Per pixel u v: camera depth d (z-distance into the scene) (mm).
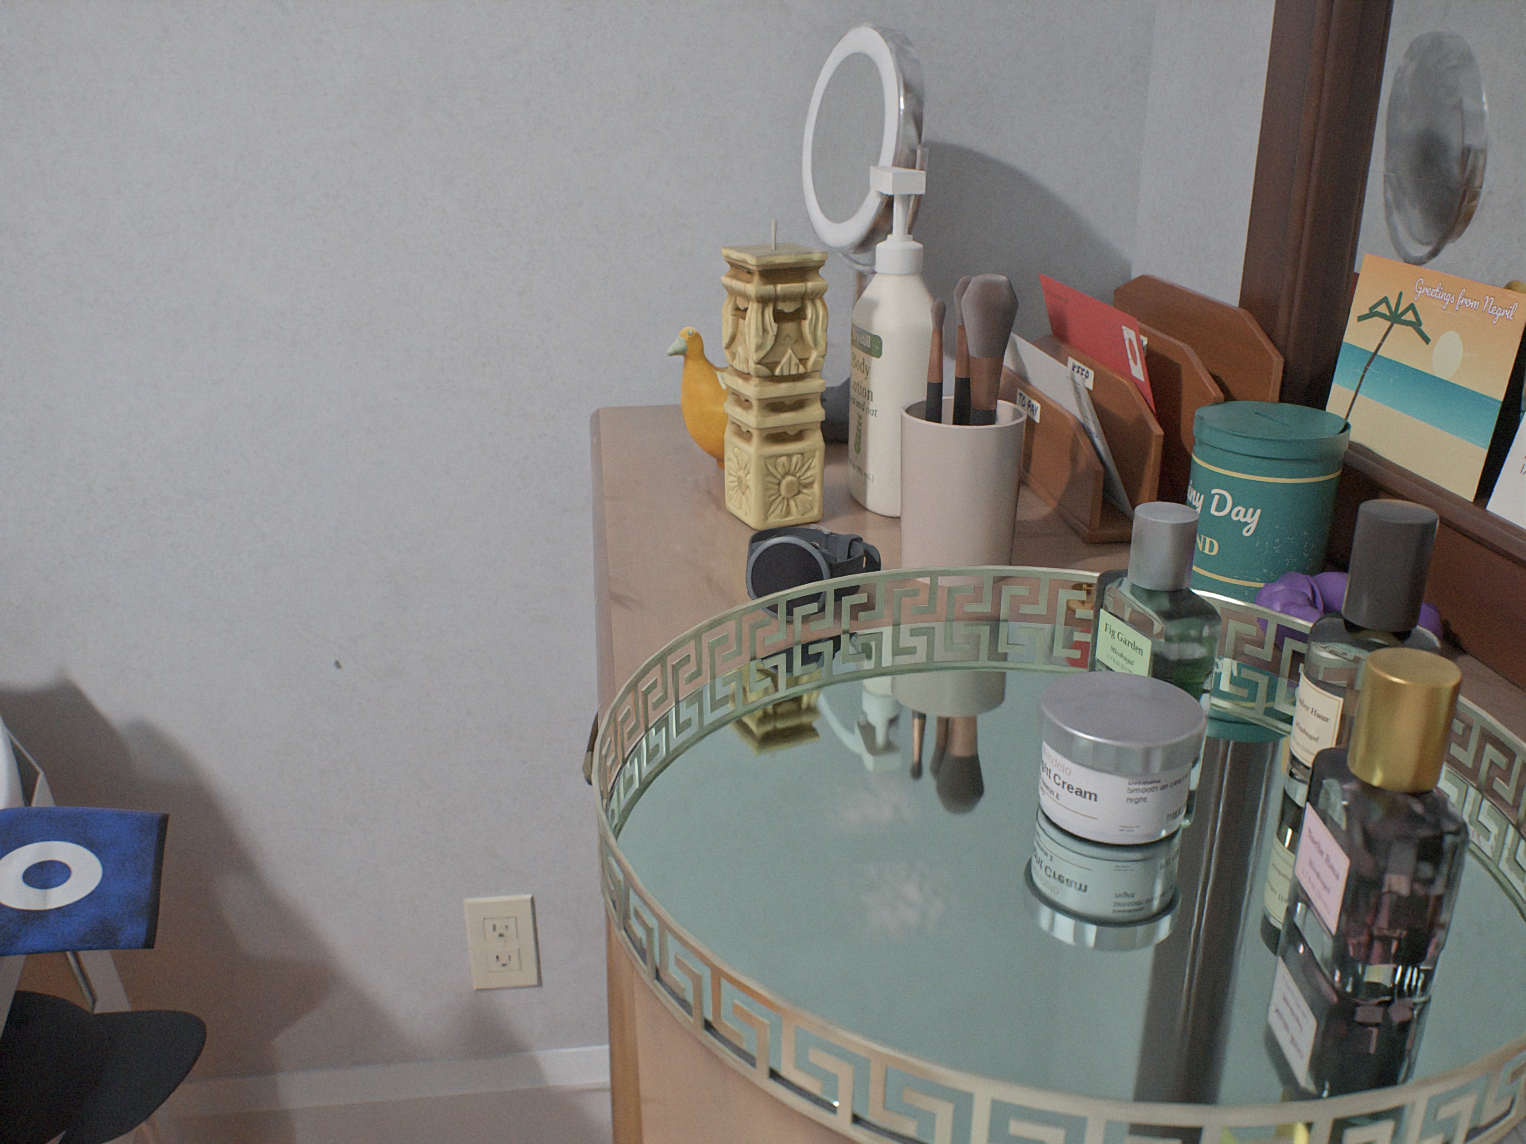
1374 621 481
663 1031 408
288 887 1313
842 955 430
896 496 857
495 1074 1419
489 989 1390
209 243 1080
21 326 1084
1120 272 1192
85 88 1024
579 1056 1431
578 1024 1422
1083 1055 385
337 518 1180
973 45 1102
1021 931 441
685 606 726
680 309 1152
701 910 453
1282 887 464
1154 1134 356
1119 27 1112
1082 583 738
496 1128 1444
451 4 1038
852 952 431
